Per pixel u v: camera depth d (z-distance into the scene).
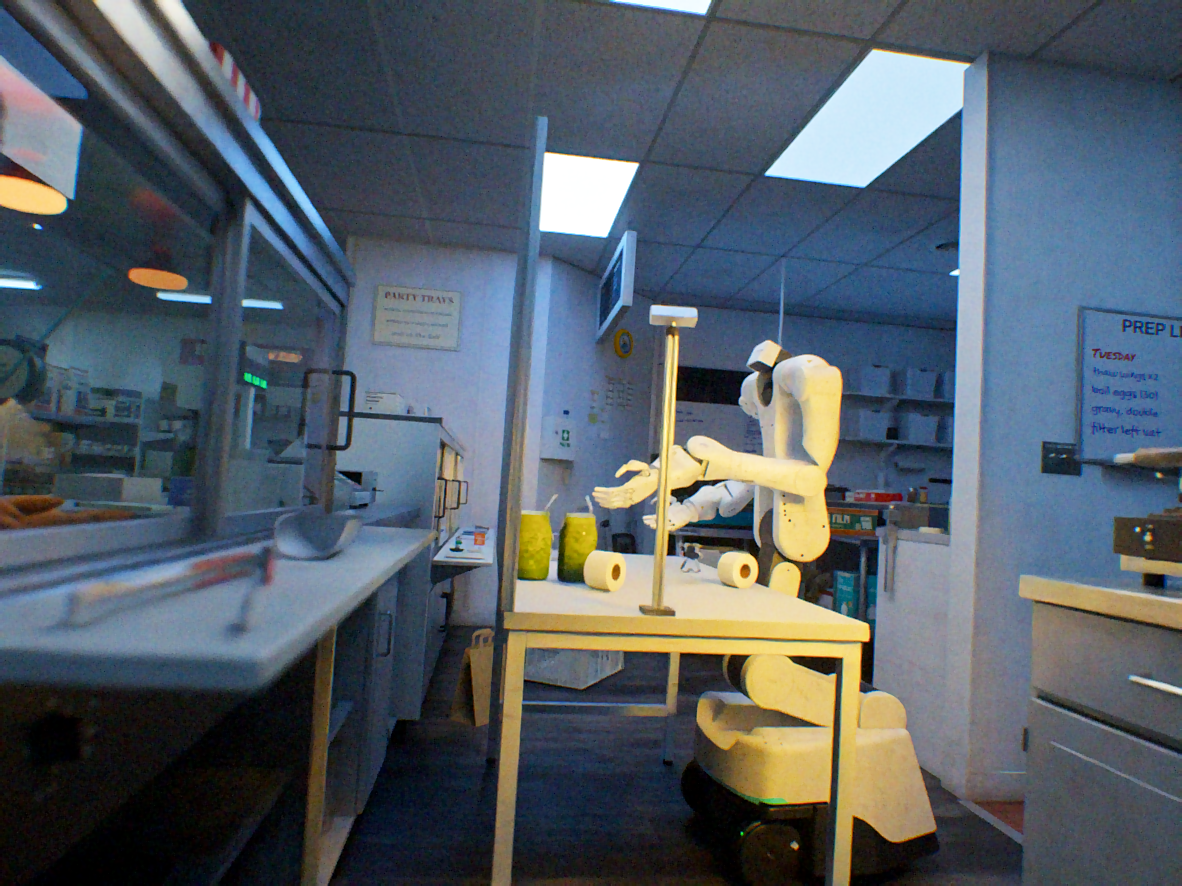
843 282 5.791
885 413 6.622
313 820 1.525
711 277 5.882
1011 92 2.771
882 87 3.055
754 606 1.635
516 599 1.528
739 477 2.050
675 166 3.931
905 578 3.144
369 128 3.708
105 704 0.657
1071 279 2.764
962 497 2.736
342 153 4.015
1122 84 2.837
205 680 0.385
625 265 4.660
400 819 2.209
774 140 3.583
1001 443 2.692
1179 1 2.418
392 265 5.411
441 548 3.464
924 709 2.938
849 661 1.470
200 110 0.770
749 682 2.087
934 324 6.902
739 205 4.407
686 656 4.754
